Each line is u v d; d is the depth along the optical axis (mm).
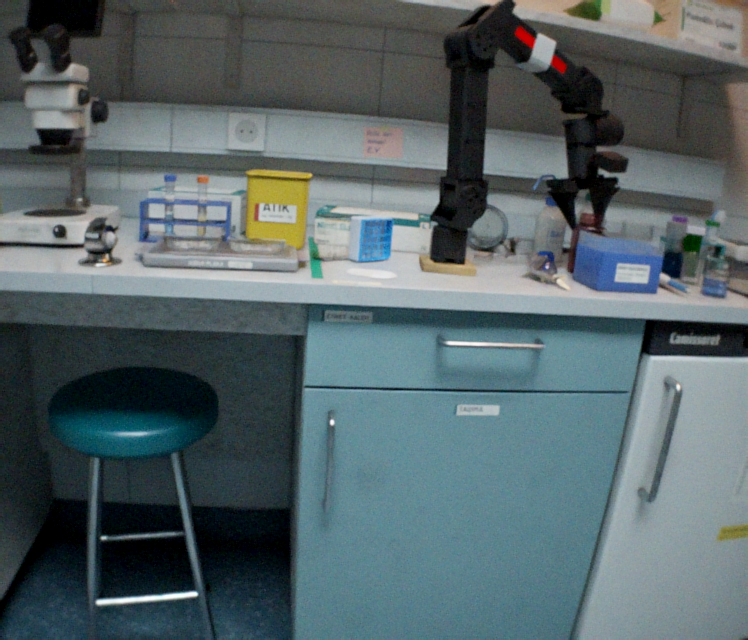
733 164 1579
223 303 907
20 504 1335
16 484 1317
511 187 1514
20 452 1346
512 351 971
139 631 1301
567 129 1099
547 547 1087
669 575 1149
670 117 1520
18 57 918
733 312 990
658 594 1160
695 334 1010
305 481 983
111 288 841
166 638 1294
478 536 1058
